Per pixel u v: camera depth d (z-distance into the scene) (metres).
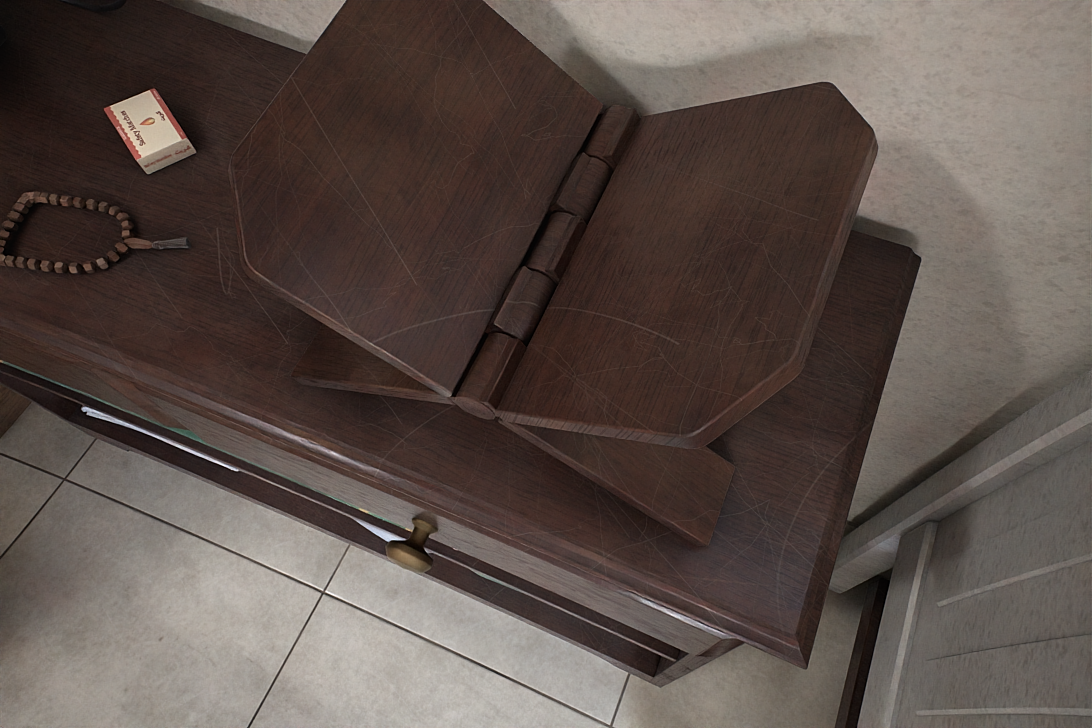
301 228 0.345
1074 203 0.451
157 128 0.532
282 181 0.345
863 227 0.528
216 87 0.567
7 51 0.579
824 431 0.446
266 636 1.043
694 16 0.440
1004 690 0.508
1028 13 0.375
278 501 1.040
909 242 0.523
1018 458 0.584
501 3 0.489
